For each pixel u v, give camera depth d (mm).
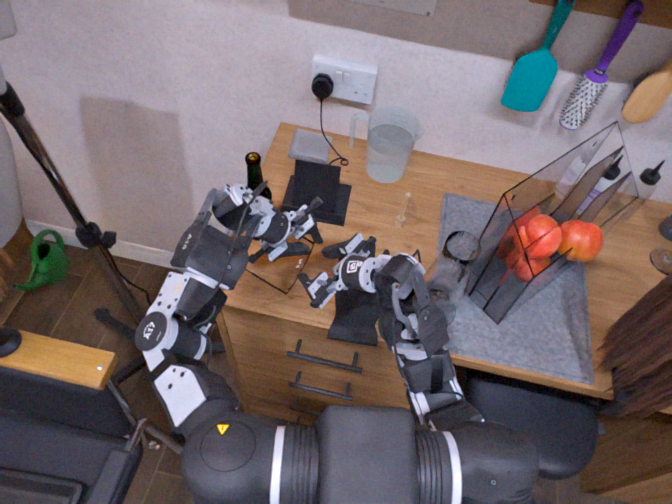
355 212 1147
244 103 1270
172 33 1144
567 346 993
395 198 1180
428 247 1107
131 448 1094
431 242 1116
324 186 1082
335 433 535
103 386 960
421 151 1276
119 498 1167
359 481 510
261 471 527
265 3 1036
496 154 1233
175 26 1128
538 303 1044
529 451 558
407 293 725
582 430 1318
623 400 851
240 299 998
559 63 1008
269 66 1162
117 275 1318
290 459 538
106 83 1314
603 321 1037
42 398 1063
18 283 1966
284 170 1201
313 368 1225
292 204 1119
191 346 704
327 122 1264
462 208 1174
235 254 742
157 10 1104
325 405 1449
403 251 1096
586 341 1003
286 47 1111
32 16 1188
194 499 552
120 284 1349
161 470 1632
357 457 523
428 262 1085
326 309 1001
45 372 947
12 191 678
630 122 1024
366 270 781
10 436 1206
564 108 1089
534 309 1035
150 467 1635
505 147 1210
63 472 1171
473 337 988
